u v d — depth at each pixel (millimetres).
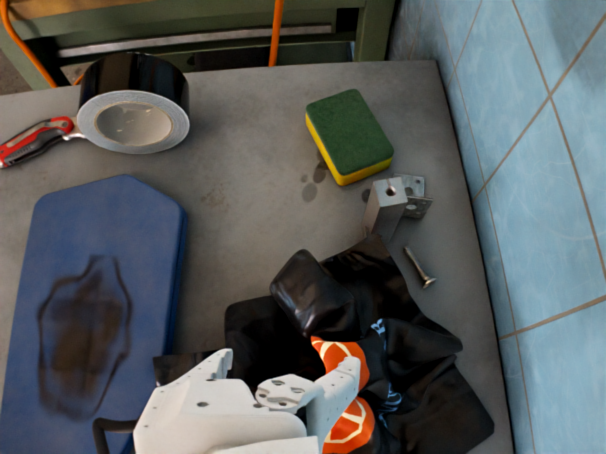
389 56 848
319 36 856
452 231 480
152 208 455
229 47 845
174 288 434
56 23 673
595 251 276
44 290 422
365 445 325
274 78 552
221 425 159
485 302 452
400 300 432
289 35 857
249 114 532
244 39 853
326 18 813
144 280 427
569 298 310
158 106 437
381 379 347
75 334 406
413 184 497
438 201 493
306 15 803
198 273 461
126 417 380
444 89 555
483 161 455
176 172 504
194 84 549
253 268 464
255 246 472
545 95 323
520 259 387
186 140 519
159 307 418
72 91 547
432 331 394
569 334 310
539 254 352
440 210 489
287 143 518
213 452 156
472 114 473
